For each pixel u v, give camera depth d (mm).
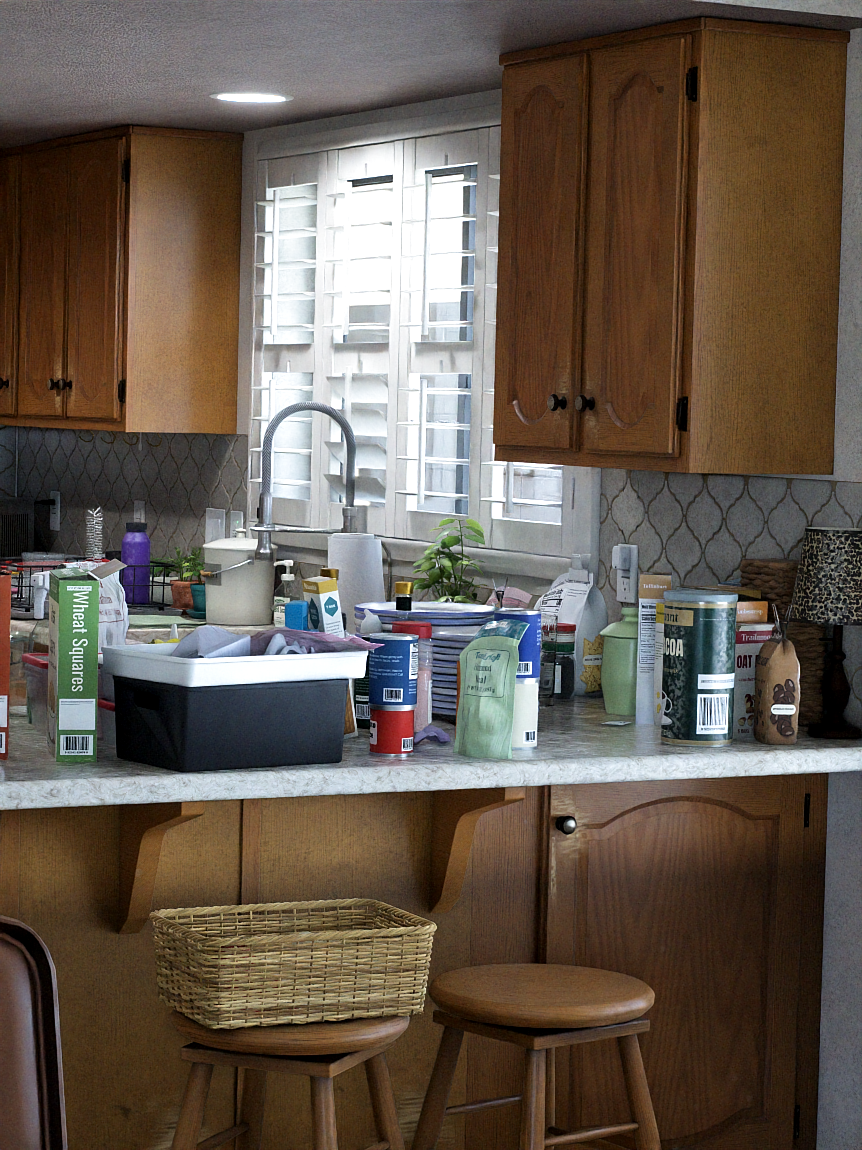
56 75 6200
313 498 6977
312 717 4430
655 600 5120
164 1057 4635
